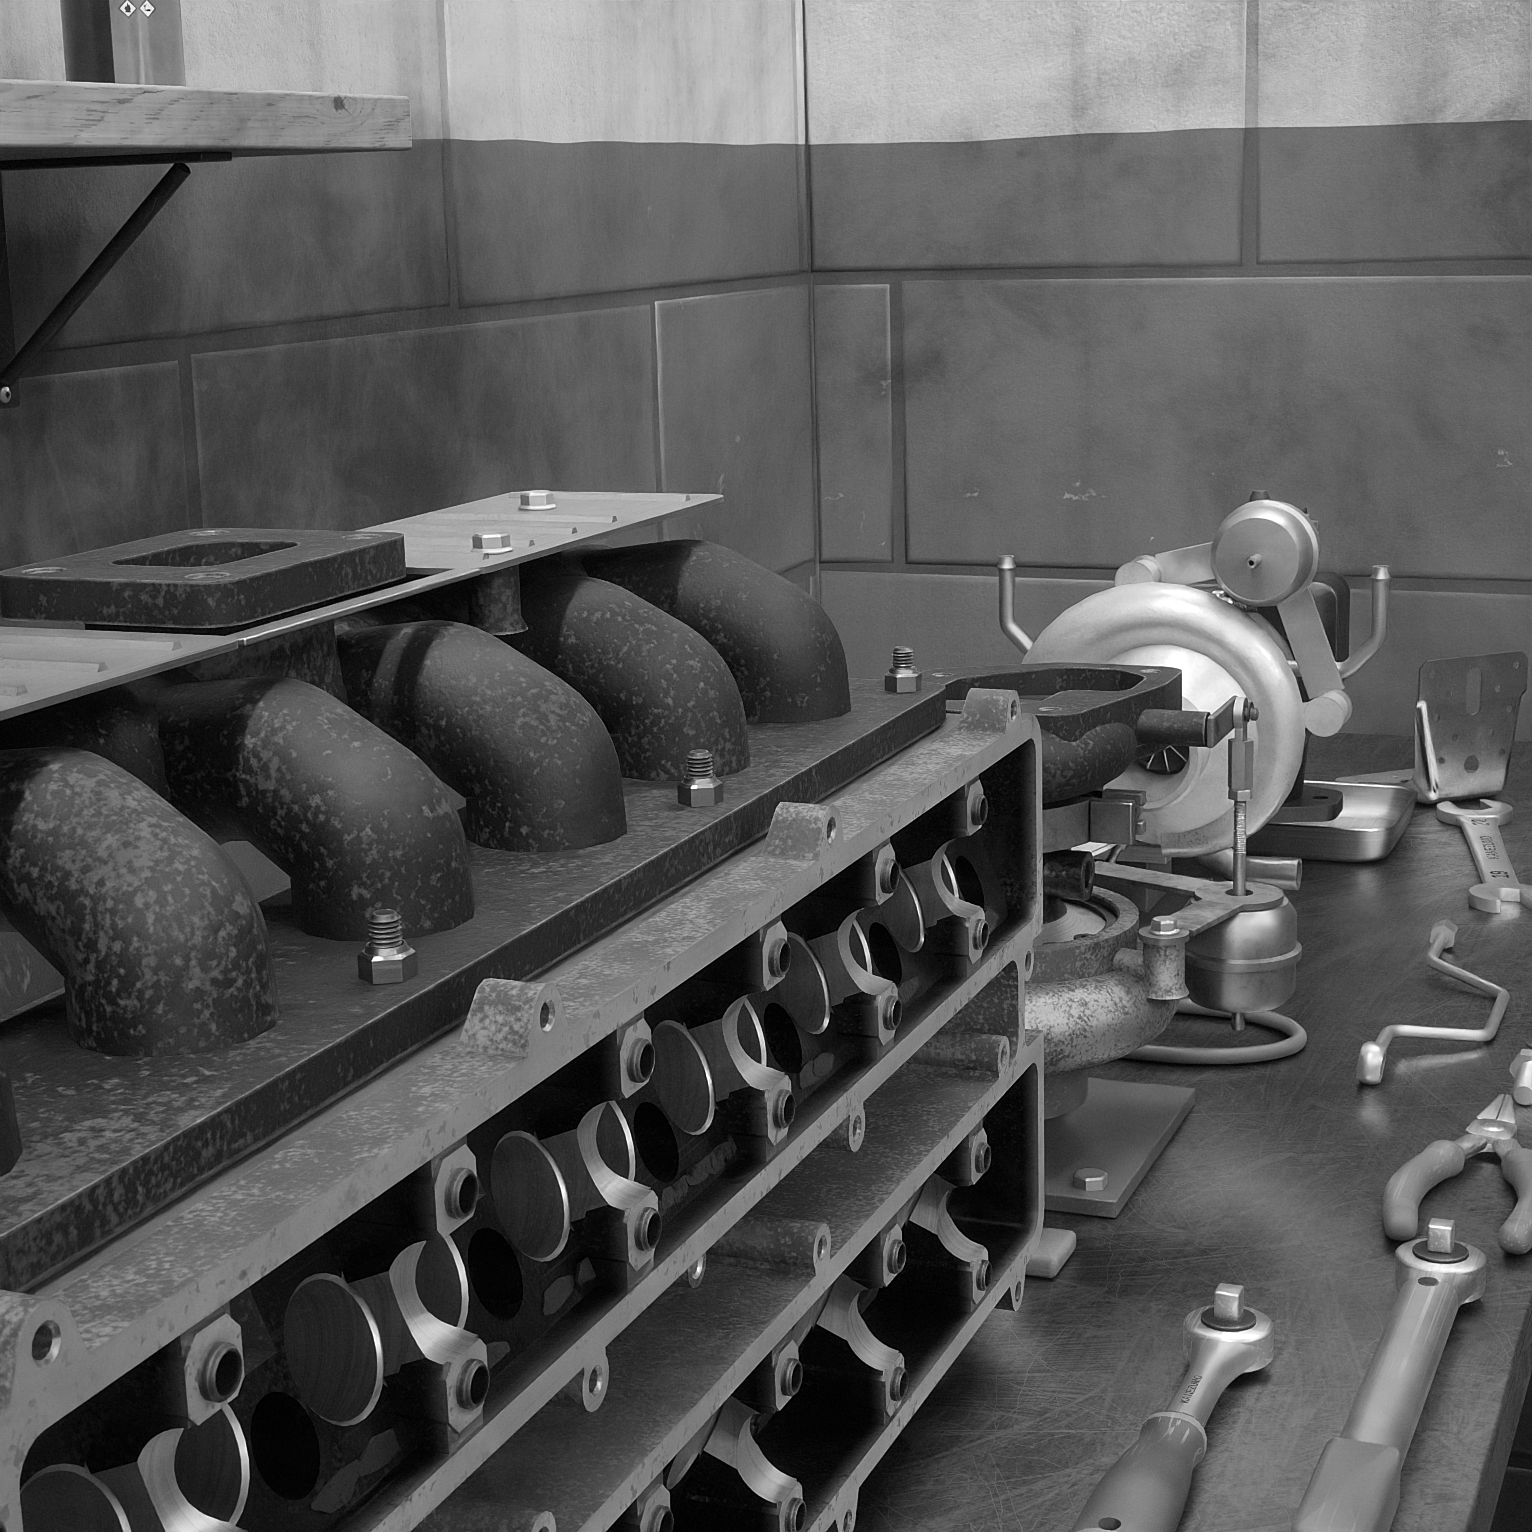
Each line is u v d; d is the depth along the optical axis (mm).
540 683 736
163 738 663
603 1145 698
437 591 822
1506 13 1948
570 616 816
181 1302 470
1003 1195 1009
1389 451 2047
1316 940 1495
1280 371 2067
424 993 604
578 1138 653
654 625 818
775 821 768
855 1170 860
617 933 698
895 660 947
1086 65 2075
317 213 1486
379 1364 574
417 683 734
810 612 902
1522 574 2027
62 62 1265
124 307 1322
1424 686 1776
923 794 847
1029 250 2124
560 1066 609
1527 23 1944
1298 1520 797
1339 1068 1279
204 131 1069
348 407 1529
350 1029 577
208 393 1396
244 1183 520
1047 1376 956
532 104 1720
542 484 1765
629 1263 652
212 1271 478
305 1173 525
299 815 646
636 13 1859
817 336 2210
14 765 581
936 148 2135
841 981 824
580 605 817
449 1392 567
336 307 1510
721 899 721
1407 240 2010
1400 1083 1255
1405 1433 867
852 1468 821
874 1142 885
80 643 644
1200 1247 1068
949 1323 924
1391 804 1760
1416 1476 873
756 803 788
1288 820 1605
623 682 812
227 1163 535
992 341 2151
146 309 1340
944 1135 890
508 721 728
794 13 2140
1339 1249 1062
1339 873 1638
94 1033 566
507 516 874
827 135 2169
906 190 2152
